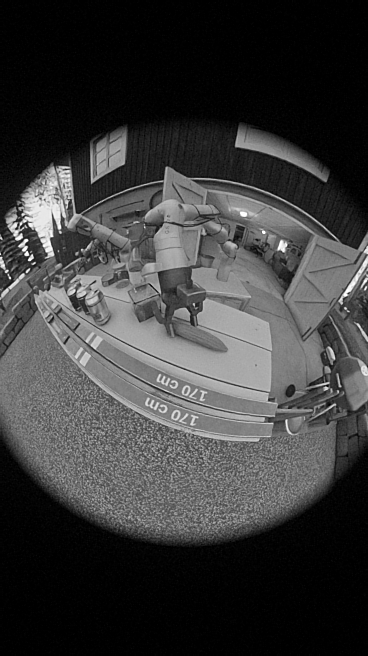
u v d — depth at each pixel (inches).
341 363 12.91
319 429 17.97
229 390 10.32
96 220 67.79
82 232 13.59
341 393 5.77
